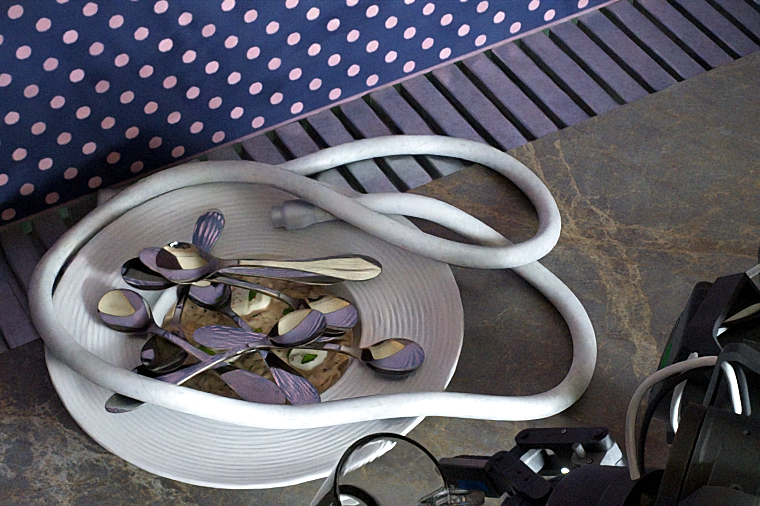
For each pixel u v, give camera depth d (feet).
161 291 3.992
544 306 4.111
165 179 4.152
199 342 3.845
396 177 4.478
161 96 4.301
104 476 3.738
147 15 4.103
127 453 3.593
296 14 4.362
